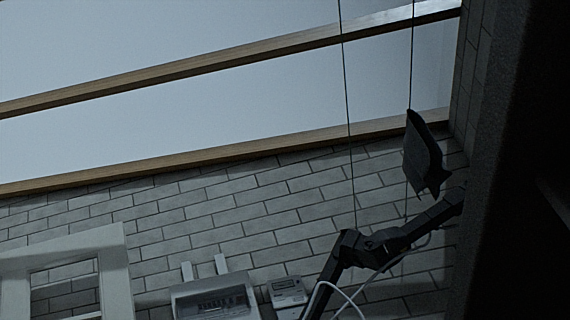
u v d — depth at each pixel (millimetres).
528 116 416
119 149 2737
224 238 2386
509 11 372
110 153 2769
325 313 2038
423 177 1656
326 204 2289
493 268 581
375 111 2346
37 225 2862
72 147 2767
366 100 2305
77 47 2266
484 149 472
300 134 2481
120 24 2152
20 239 2852
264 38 2124
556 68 382
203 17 2083
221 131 2552
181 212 2553
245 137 2564
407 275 2002
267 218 2360
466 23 1844
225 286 2166
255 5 2017
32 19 2183
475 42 1823
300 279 2095
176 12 2080
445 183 2143
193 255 2397
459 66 1993
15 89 2497
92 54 2286
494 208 502
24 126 2686
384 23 1934
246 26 2092
